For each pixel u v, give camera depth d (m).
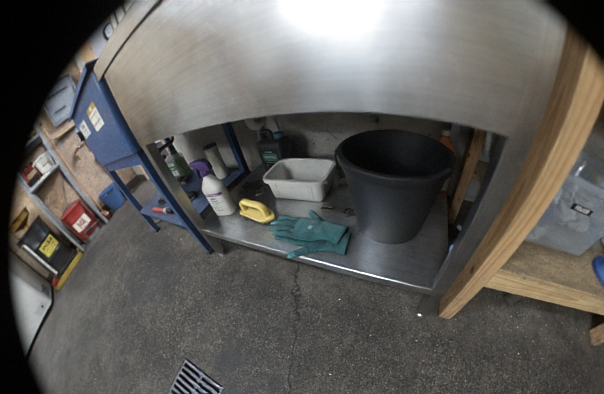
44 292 0.705
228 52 0.179
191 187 0.972
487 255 0.359
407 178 0.365
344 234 0.612
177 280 0.826
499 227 0.323
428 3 0.093
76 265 1.047
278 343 0.627
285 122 0.847
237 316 0.697
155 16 0.118
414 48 0.135
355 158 0.557
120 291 0.812
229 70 0.202
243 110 0.254
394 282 0.516
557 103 0.134
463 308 0.631
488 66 0.119
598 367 0.341
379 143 0.563
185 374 0.555
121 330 0.659
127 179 1.714
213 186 0.643
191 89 0.236
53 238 0.824
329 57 0.168
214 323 0.682
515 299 0.560
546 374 0.416
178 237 1.026
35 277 0.672
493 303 0.621
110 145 0.446
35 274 0.694
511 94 0.128
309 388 0.531
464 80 0.141
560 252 0.361
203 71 0.206
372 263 0.552
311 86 0.203
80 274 0.958
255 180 0.903
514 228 0.279
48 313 0.713
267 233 0.664
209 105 0.258
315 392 0.523
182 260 0.904
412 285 0.499
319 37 0.151
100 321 0.687
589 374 0.345
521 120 0.150
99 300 0.780
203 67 0.201
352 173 0.413
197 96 0.246
